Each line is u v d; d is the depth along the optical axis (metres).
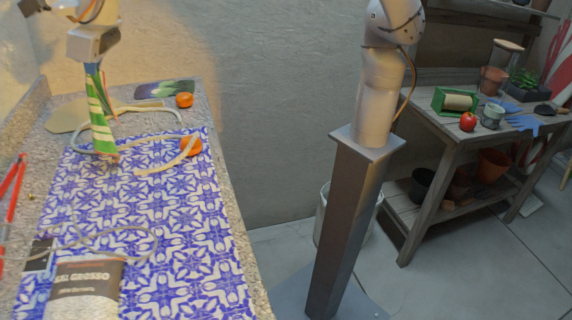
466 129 1.042
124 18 0.889
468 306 1.324
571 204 1.957
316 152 1.502
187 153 0.669
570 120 1.272
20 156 0.612
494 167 1.597
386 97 0.638
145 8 0.895
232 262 0.485
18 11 0.721
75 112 0.825
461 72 1.396
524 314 1.269
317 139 1.457
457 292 1.390
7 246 0.447
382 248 1.610
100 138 0.583
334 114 1.404
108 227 0.514
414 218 1.469
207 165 0.678
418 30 0.550
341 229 0.878
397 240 1.658
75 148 0.677
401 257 1.485
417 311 1.311
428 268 1.509
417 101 1.224
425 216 1.283
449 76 1.385
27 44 0.785
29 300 0.378
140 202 0.572
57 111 0.830
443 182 1.163
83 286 0.377
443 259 1.557
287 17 1.074
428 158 1.840
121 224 0.523
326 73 1.265
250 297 0.437
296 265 1.501
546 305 1.300
